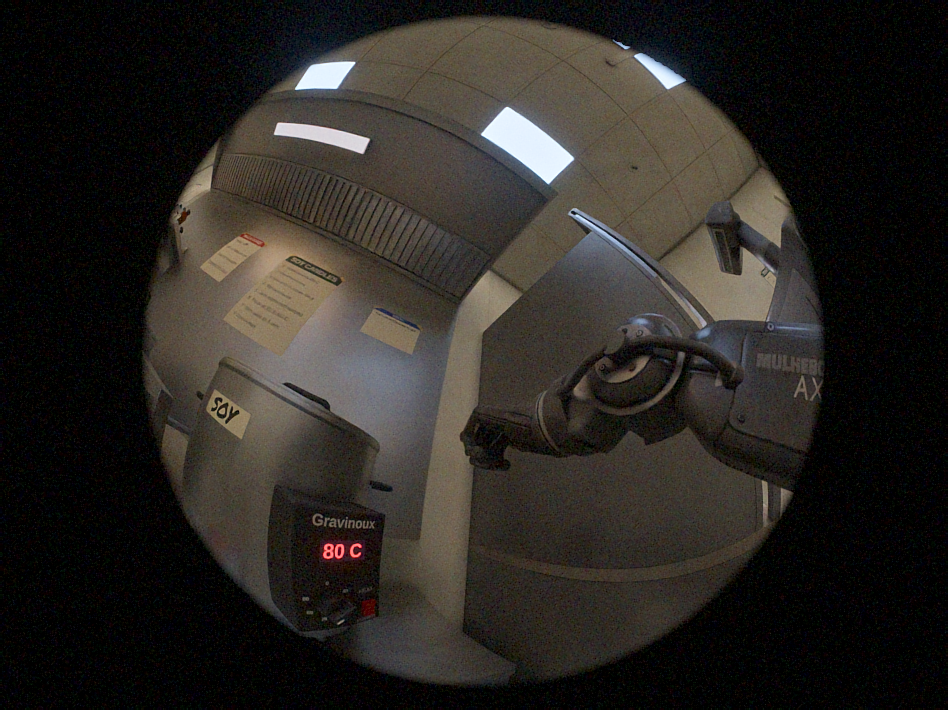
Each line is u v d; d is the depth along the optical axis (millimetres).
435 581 310
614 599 103
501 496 450
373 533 143
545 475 383
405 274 898
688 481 153
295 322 471
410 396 620
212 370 215
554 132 699
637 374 76
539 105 555
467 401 752
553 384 140
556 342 548
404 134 440
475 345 952
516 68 326
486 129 729
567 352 497
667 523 141
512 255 1447
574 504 293
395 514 392
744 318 533
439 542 402
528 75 366
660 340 65
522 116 637
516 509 391
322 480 149
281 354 404
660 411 68
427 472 515
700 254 878
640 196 901
